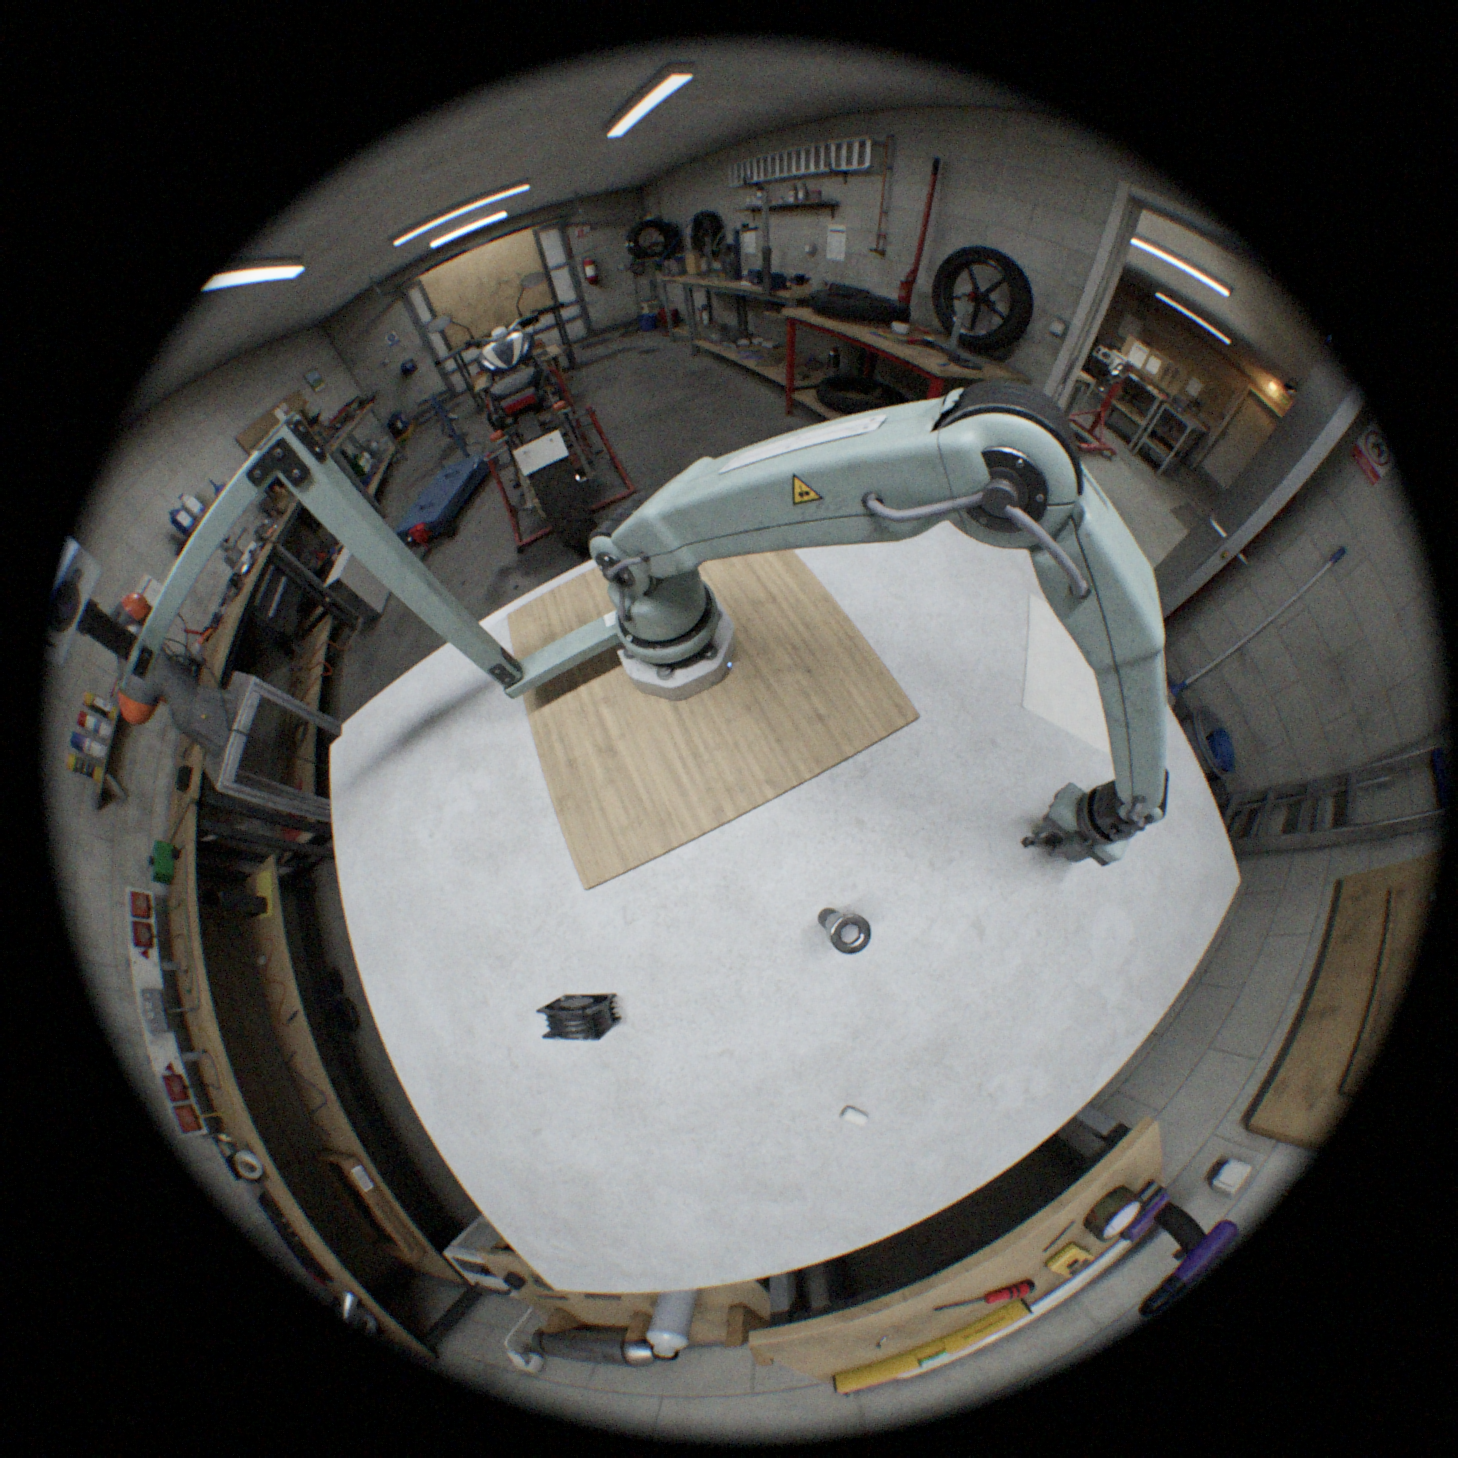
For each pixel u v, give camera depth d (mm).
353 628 1710
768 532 220
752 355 2324
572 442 1453
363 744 565
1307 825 397
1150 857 431
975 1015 389
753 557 630
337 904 1144
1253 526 292
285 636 1385
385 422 2904
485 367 1083
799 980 426
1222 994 432
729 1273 229
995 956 415
